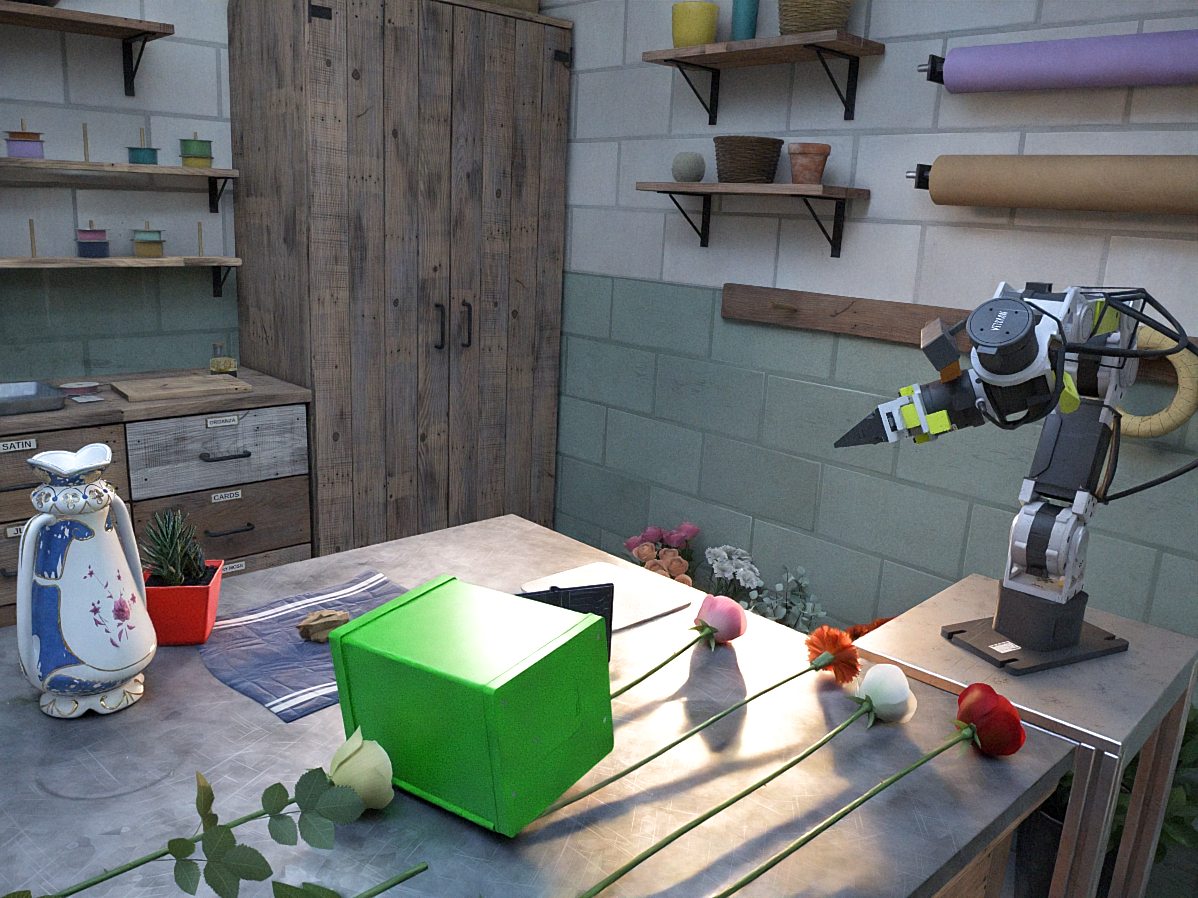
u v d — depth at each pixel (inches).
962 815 31.74
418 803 31.11
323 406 99.47
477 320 110.69
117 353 102.53
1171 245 69.43
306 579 49.09
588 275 116.21
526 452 120.17
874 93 85.26
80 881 26.58
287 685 38.15
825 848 29.78
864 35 85.21
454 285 107.48
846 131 87.93
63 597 33.84
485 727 27.88
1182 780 67.83
